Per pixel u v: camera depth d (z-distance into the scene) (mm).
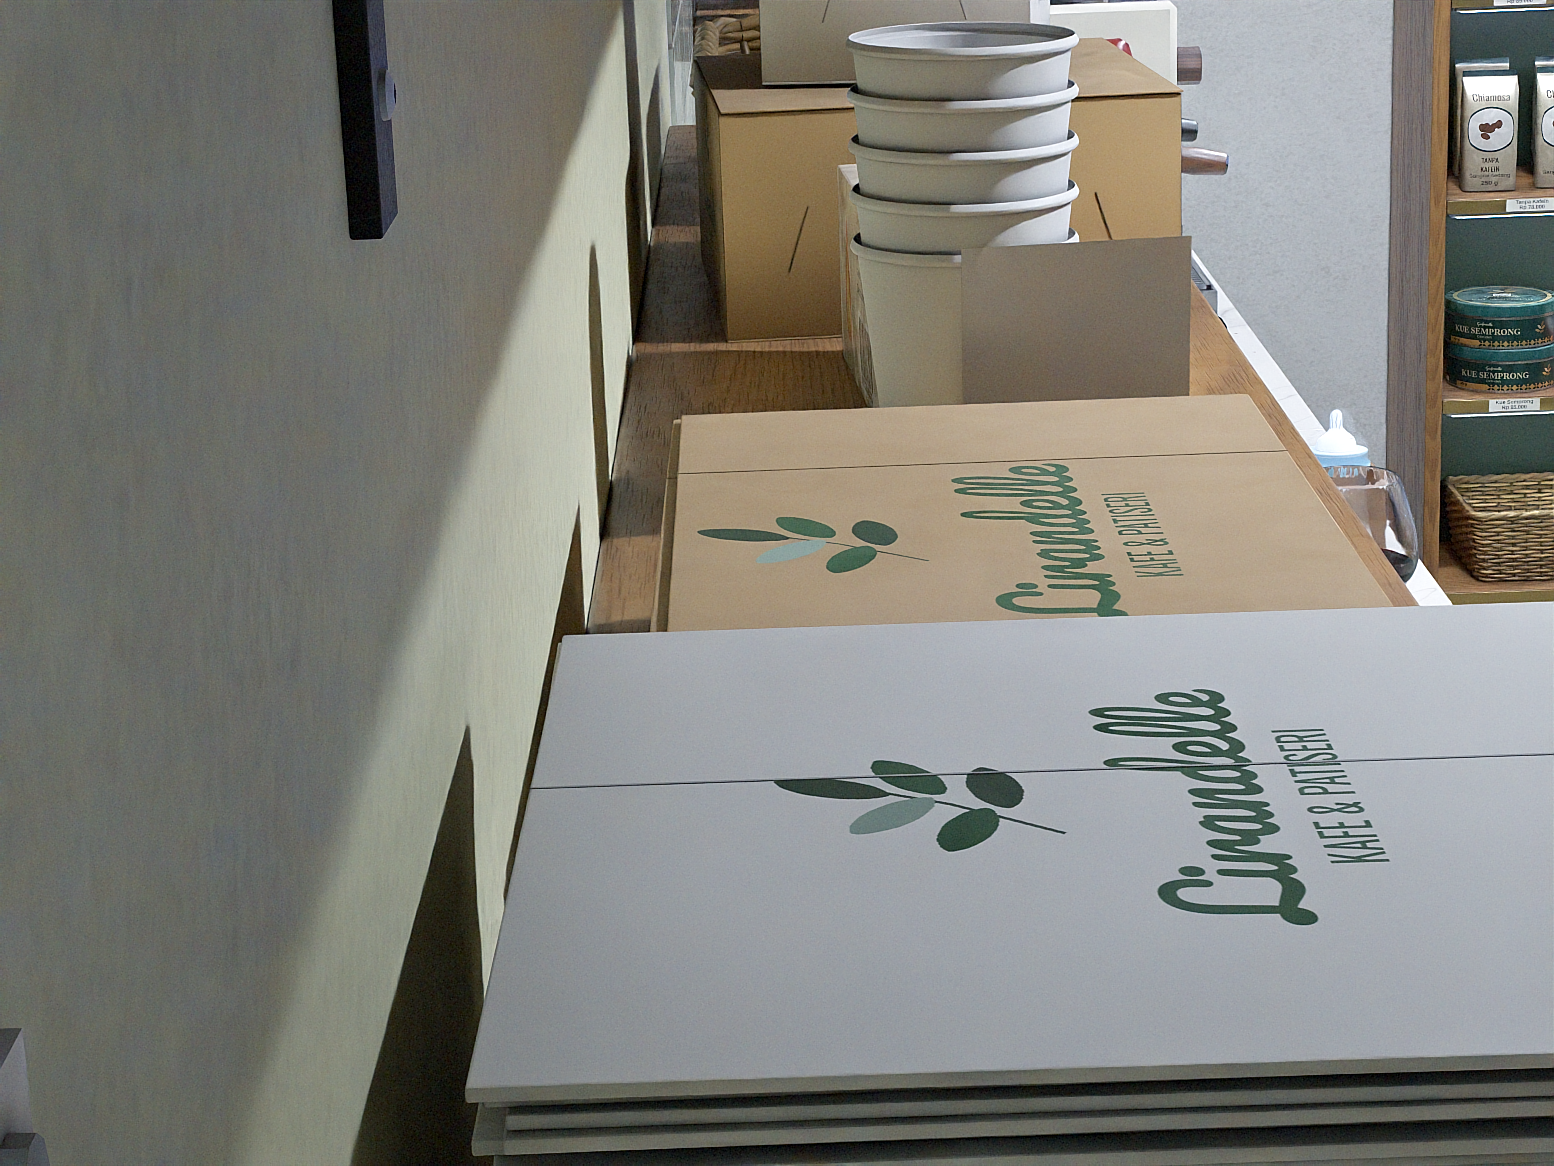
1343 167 5805
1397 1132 449
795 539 869
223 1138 354
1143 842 523
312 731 431
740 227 1420
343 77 481
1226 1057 443
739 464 950
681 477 938
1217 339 1405
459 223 661
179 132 350
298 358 431
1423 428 5592
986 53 1089
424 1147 541
